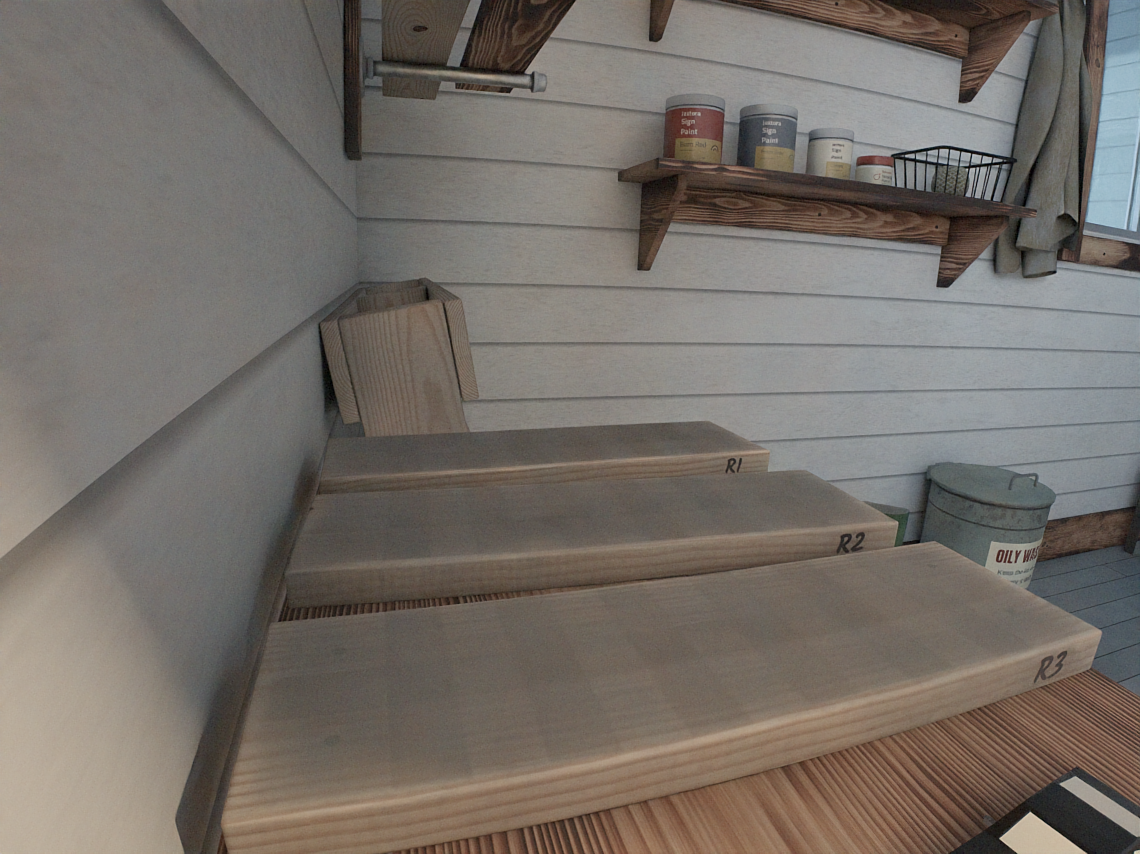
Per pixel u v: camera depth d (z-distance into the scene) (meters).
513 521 0.306
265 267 0.298
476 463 0.390
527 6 0.627
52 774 0.092
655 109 1.188
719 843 0.153
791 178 1.090
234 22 0.227
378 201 1.097
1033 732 0.191
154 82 0.149
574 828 0.157
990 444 1.681
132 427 0.139
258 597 0.257
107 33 0.120
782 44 1.221
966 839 0.152
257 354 0.278
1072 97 1.311
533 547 0.279
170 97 0.162
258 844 0.135
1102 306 1.681
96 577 0.117
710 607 0.234
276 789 0.142
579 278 1.237
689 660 0.201
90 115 0.115
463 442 0.433
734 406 1.412
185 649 0.165
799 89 1.257
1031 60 1.398
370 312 0.531
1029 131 1.354
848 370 1.475
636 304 1.284
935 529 1.486
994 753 0.182
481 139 1.117
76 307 0.112
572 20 1.103
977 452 1.674
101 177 0.122
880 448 1.566
